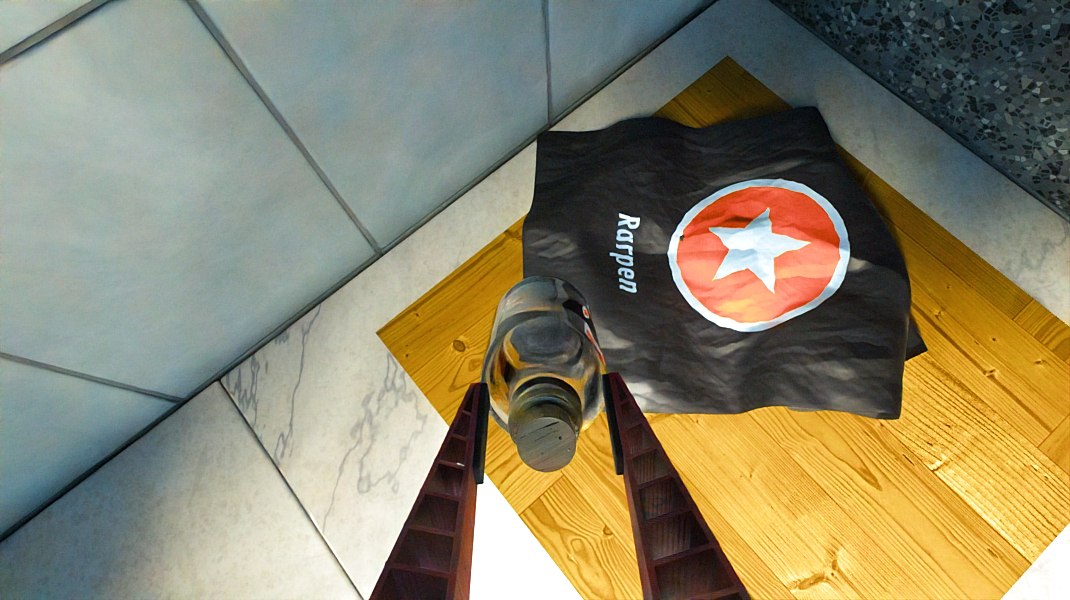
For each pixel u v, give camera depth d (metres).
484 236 0.529
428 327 0.503
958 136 0.538
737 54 0.579
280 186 0.385
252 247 0.411
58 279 0.326
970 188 0.520
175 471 0.476
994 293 0.487
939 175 0.525
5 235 0.288
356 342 0.503
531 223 0.510
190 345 0.446
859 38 0.550
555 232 0.501
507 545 0.445
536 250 0.506
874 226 0.465
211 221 0.368
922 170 0.528
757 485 0.448
